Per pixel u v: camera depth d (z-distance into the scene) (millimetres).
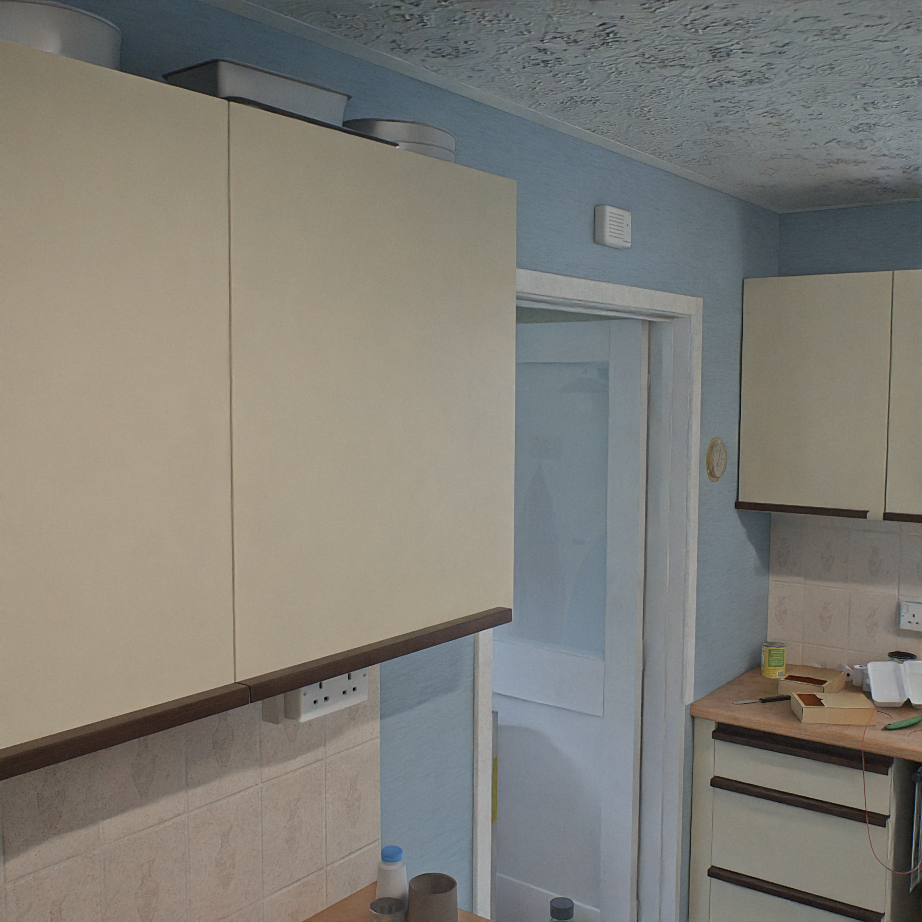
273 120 1273
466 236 1595
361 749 1920
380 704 1969
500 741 3420
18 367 1026
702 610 3128
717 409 3140
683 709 3058
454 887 1722
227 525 1249
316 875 1841
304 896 1819
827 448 3112
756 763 3003
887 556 3318
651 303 2733
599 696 3156
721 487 3194
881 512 3029
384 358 1459
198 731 1614
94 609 1109
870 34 1689
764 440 3226
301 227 1320
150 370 1150
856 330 3041
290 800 1781
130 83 1110
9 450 1023
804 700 3026
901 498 2994
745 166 2736
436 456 1564
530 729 3341
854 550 3379
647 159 2649
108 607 1123
